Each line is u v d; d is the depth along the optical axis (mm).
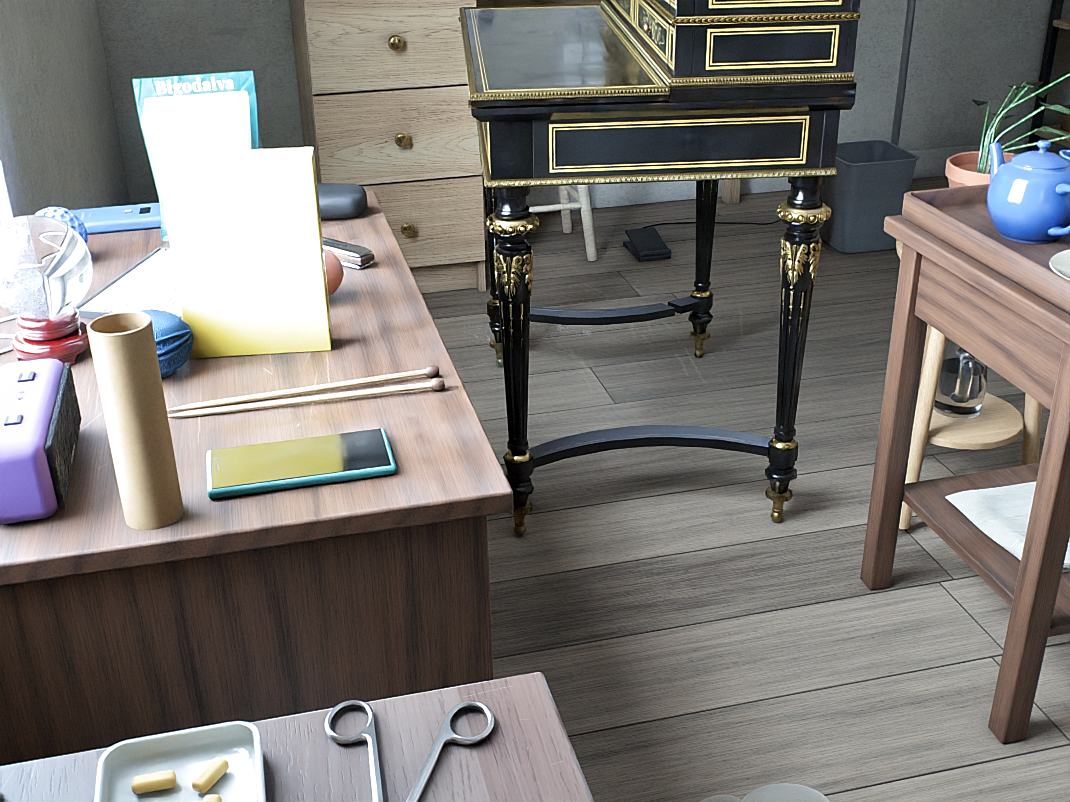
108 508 935
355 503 935
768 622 1767
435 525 956
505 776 533
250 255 1145
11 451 883
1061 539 1398
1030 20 3665
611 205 3579
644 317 2464
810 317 2798
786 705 1605
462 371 2564
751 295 2927
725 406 2396
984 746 1530
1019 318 1403
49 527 911
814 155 1705
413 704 576
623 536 1979
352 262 1404
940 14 3585
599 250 3238
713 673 1666
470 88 1649
